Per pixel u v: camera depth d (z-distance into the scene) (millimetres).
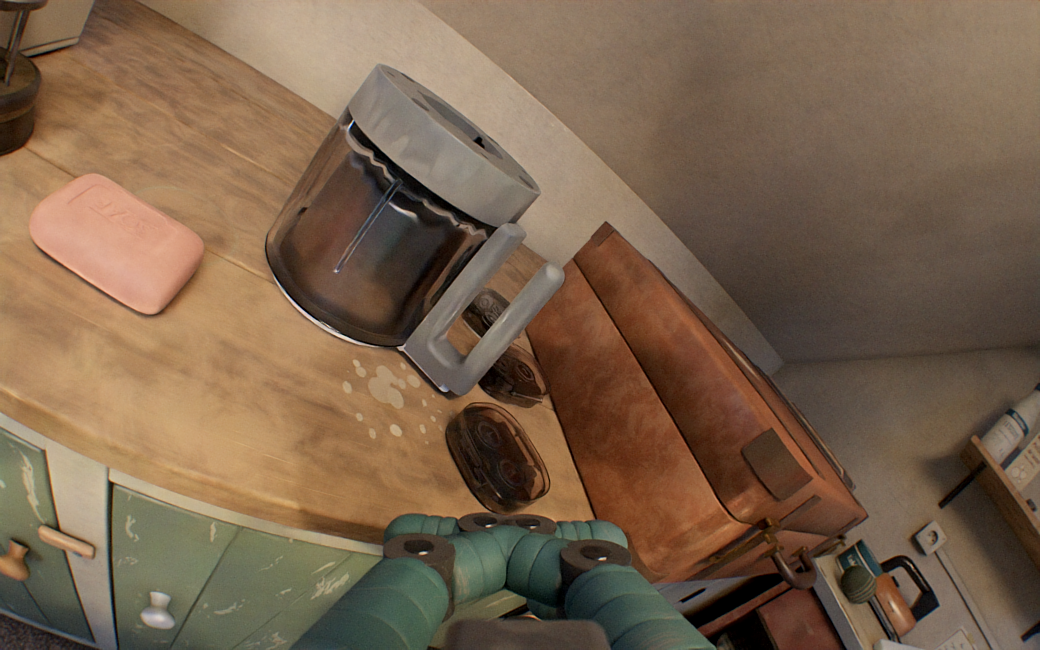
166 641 351
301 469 184
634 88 578
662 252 910
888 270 738
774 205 706
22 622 308
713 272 976
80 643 374
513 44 559
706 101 558
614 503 313
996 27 244
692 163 684
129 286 152
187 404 160
